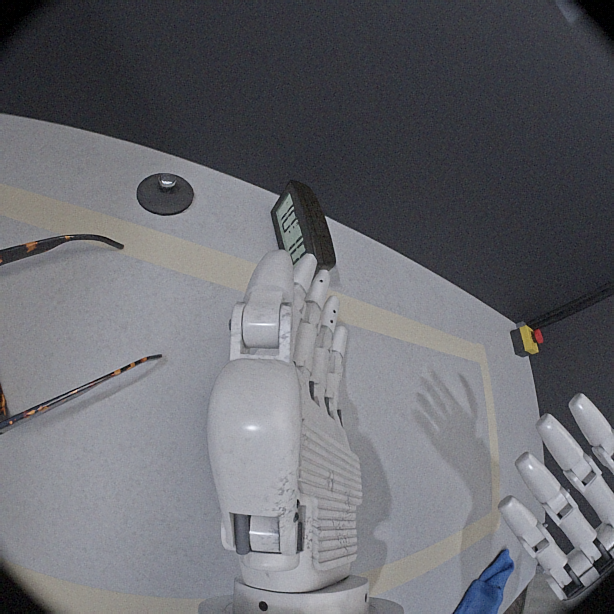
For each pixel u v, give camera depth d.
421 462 0.287
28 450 0.113
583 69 0.122
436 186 0.319
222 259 0.270
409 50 0.175
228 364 0.057
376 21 0.154
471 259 0.443
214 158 0.302
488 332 0.527
